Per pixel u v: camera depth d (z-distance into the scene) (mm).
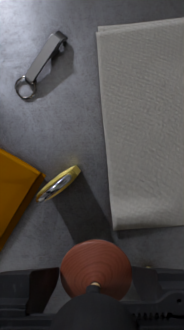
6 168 250
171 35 234
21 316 146
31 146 258
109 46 238
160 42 235
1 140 259
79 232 267
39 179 255
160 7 235
